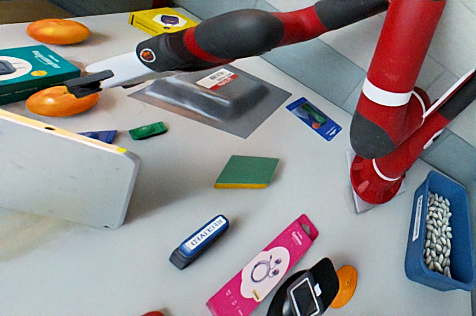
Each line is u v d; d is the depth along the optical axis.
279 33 0.398
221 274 0.366
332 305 0.408
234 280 0.357
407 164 0.609
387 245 0.570
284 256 0.415
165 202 0.382
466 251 0.625
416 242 0.567
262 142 0.550
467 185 0.946
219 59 0.364
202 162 0.450
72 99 0.369
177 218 0.378
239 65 0.659
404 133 0.452
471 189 0.910
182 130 0.466
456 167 0.903
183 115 0.484
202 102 0.510
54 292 0.274
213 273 0.362
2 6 0.600
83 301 0.281
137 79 0.345
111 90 0.438
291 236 0.442
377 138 0.391
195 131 0.479
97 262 0.305
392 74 0.356
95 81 0.324
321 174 0.589
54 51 0.425
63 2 0.689
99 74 0.324
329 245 0.490
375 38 0.682
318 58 0.723
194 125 0.485
